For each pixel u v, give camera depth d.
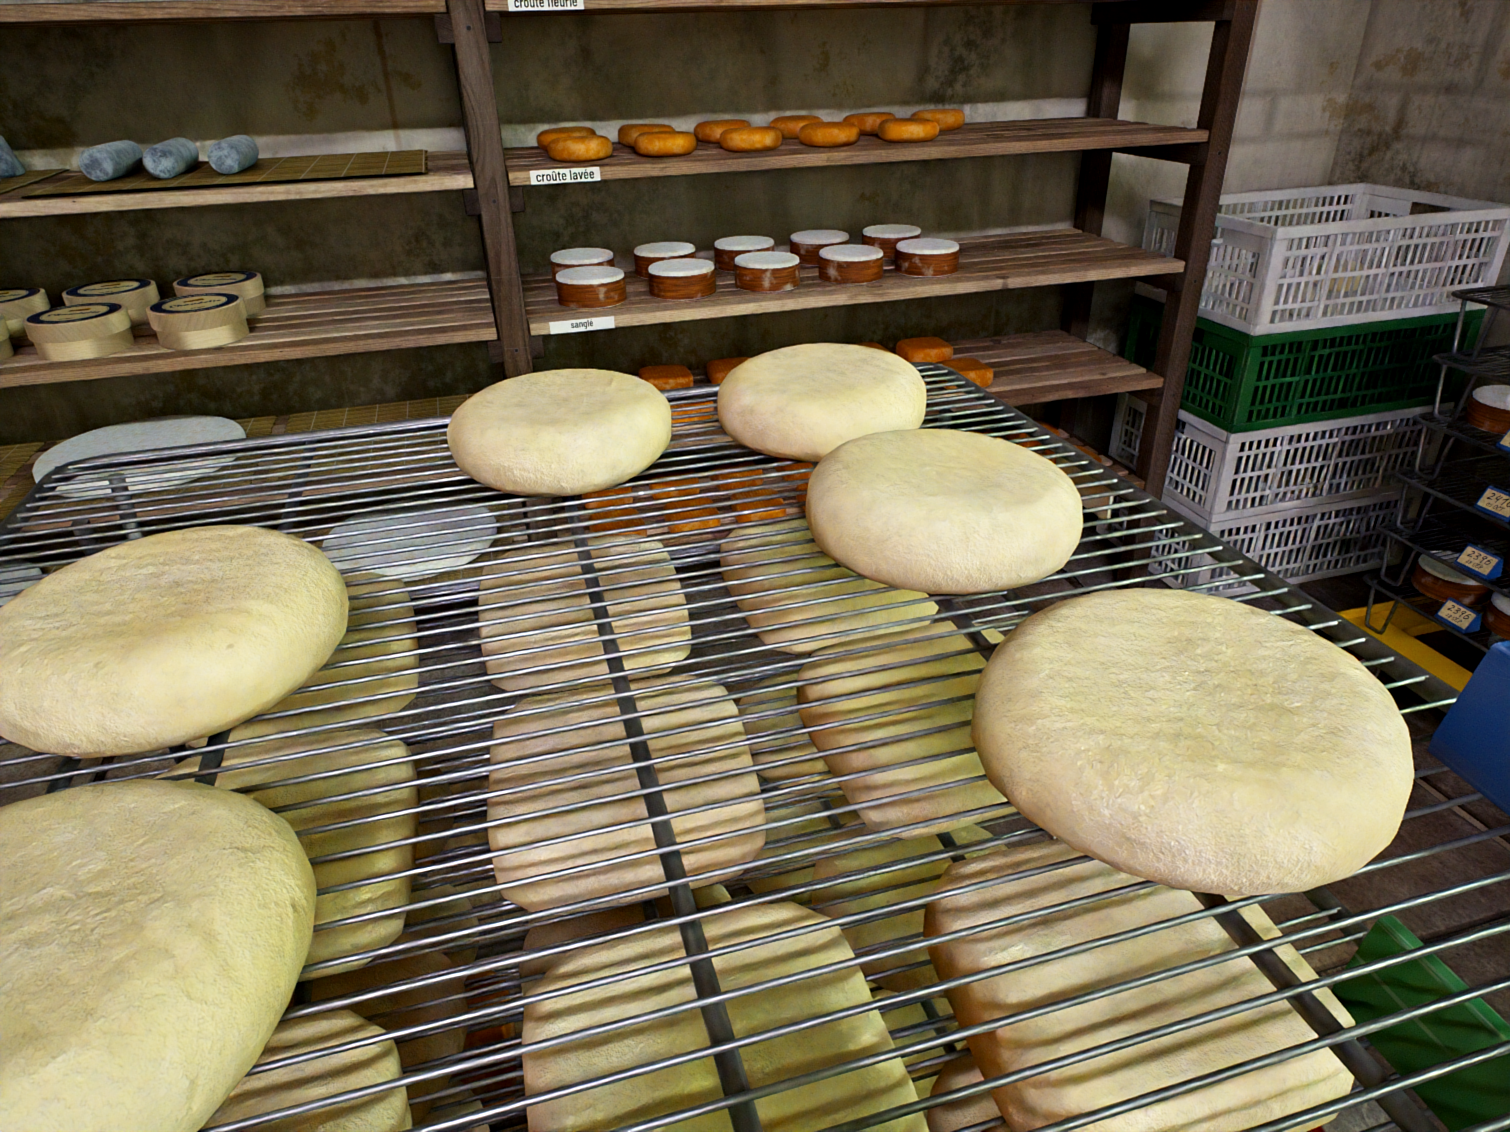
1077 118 2.127
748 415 0.474
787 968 0.304
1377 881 1.537
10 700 0.277
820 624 0.508
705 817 0.365
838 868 0.489
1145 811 0.225
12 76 1.652
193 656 0.285
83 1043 0.171
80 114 1.701
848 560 0.366
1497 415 1.611
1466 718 0.270
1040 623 0.285
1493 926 0.227
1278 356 2.001
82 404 1.911
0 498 1.654
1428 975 0.301
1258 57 2.260
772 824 0.263
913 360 2.152
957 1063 0.397
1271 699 0.249
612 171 1.568
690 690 0.436
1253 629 0.276
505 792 0.278
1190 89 2.252
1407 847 1.598
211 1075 0.183
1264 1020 0.283
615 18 1.857
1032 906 0.323
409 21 1.767
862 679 0.437
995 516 0.350
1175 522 0.415
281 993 0.201
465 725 0.305
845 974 0.301
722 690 0.440
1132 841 0.227
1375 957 0.318
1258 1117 0.270
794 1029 0.209
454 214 1.936
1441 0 2.116
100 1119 0.167
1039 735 0.245
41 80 1.665
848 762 0.404
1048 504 0.359
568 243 2.022
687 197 2.045
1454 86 2.114
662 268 1.760
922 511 0.351
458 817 1.726
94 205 1.397
